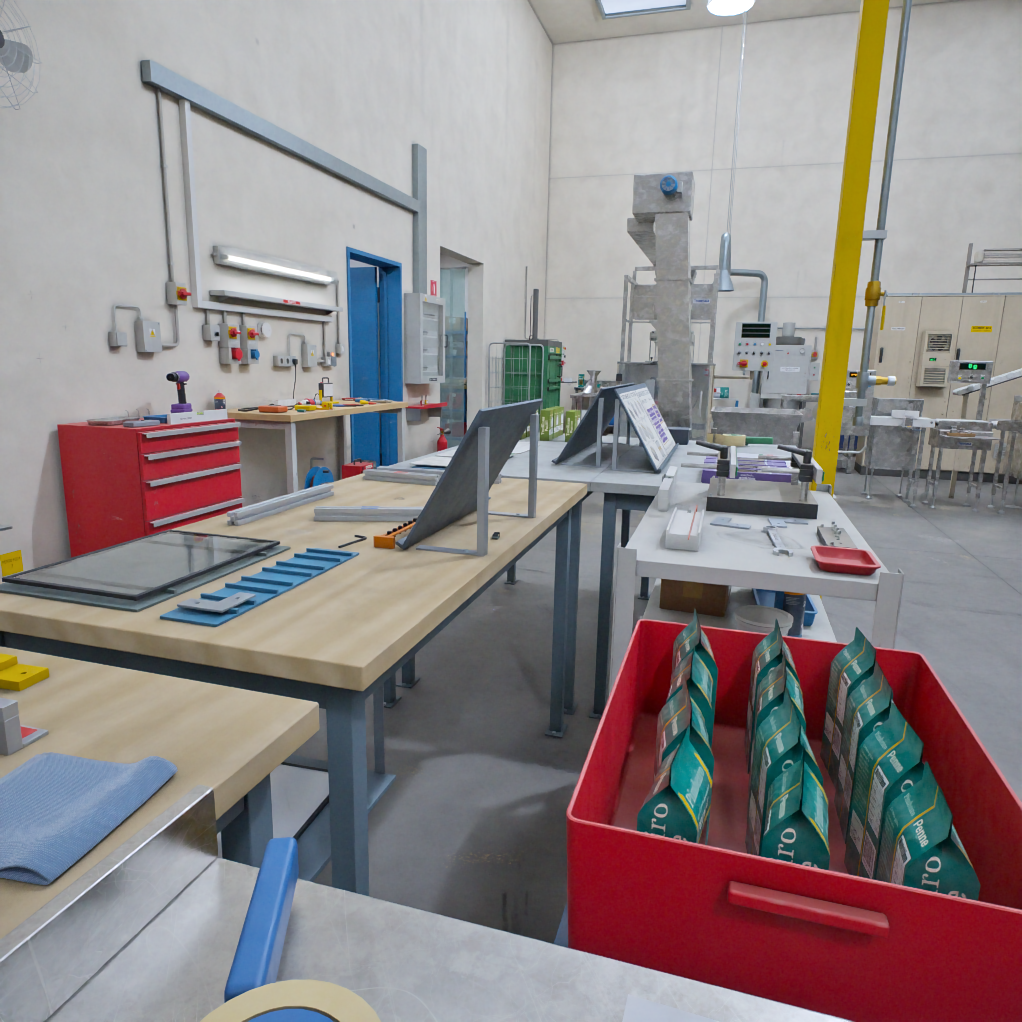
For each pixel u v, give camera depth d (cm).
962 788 73.8
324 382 555.4
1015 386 782.2
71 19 327.5
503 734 240.9
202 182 414.3
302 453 534.2
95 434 327.1
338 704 97.5
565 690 256.9
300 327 519.0
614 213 1116.0
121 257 364.3
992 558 480.5
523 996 44.0
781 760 67.5
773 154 1037.1
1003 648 324.8
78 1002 43.0
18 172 309.4
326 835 139.3
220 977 44.9
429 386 749.8
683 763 63.0
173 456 340.4
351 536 156.3
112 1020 41.8
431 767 220.5
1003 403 788.4
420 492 209.5
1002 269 982.0
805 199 1035.8
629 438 343.6
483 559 140.4
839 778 83.9
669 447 311.3
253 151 454.8
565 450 268.9
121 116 357.6
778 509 161.9
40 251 321.9
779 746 68.5
